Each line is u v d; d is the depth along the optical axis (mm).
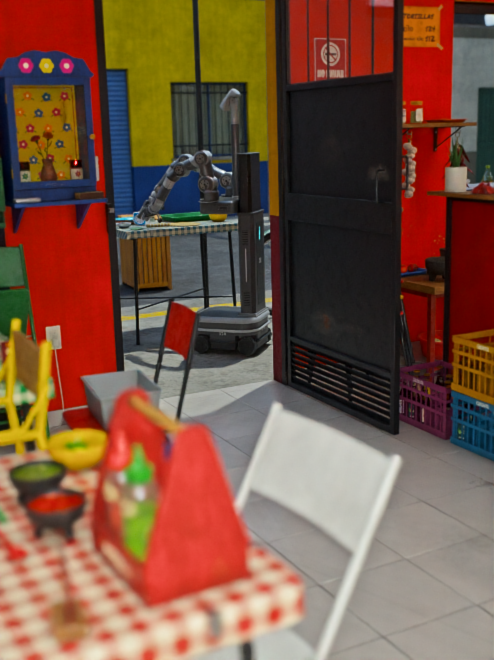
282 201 4775
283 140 4706
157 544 1258
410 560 2949
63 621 1208
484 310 4231
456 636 2503
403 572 2870
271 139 4798
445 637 2499
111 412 2915
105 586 1343
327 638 1597
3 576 1382
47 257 4236
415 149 4825
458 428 3978
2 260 4007
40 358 2033
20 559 1426
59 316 4317
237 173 5596
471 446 3898
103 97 4216
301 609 1332
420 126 4786
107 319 4435
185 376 2970
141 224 6197
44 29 4035
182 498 1265
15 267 4026
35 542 1495
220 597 1302
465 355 3858
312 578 2849
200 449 1265
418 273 5049
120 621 1245
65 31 4080
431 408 4117
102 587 1340
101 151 4263
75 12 4085
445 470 3709
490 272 4162
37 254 4210
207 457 1273
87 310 4377
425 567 2899
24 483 1606
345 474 1727
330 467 1771
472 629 2535
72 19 4085
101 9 4135
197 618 1248
